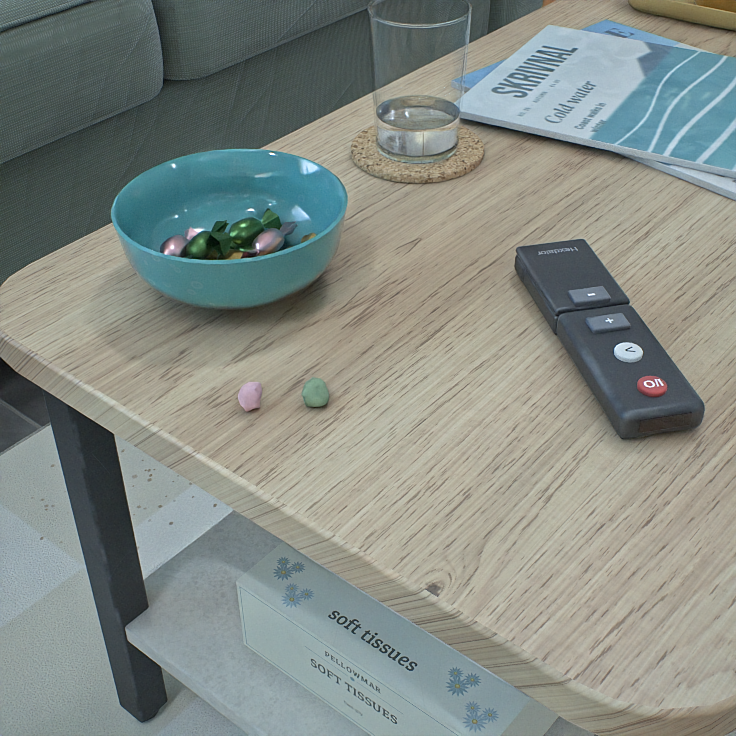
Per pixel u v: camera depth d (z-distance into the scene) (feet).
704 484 1.722
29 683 3.087
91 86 3.664
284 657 2.549
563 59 3.035
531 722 2.326
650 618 1.510
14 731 2.963
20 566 3.442
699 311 2.108
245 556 2.891
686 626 1.498
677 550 1.611
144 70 3.816
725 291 2.162
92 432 2.346
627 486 1.721
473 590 1.554
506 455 1.783
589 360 1.887
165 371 1.975
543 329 2.066
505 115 2.744
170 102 4.130
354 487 1.727
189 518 3.603
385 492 1.717
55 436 2.381
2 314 2.129
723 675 1.433
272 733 2.460
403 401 1.898
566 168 2.594
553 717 2.452
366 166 2.578
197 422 1.859
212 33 3.997
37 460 3.841
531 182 2.539
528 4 5.641
